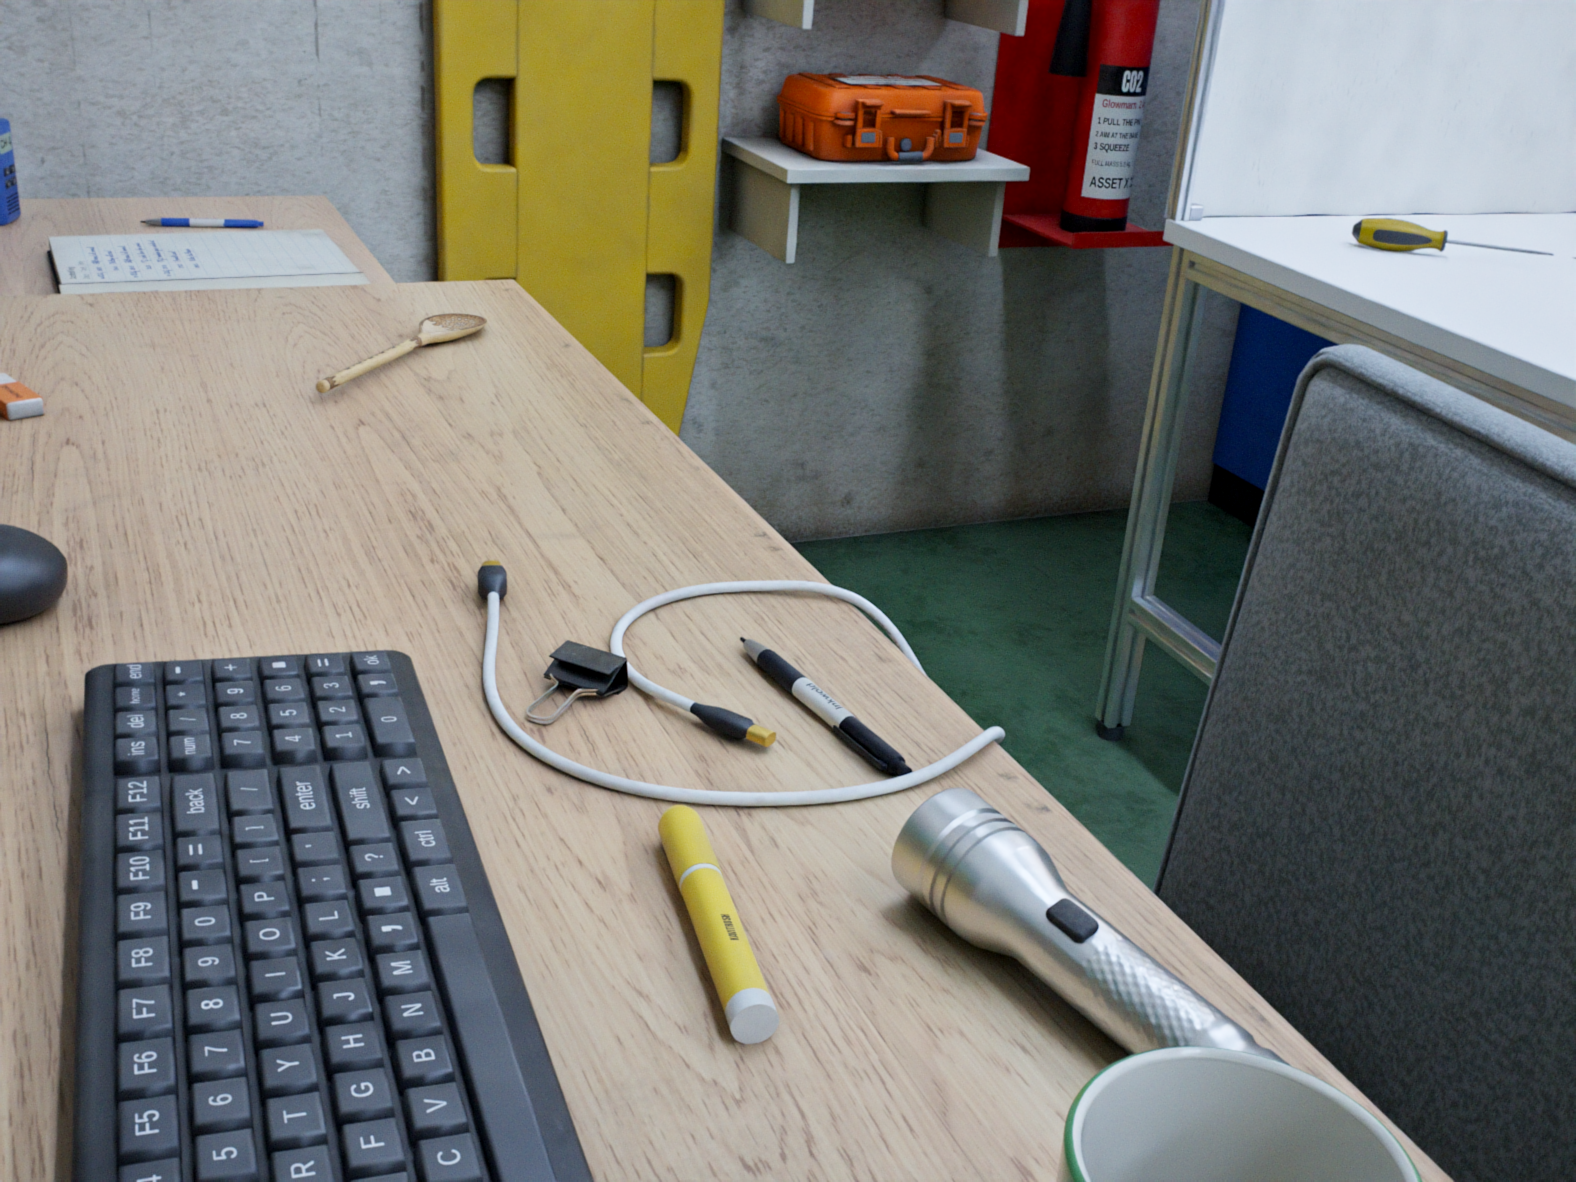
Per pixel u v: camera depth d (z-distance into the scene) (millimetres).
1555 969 617
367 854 580
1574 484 614
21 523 870
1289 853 752
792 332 2648
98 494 914
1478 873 653
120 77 2108
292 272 1734
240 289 1318
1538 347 1540
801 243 2590
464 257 2328
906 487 2861
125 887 547
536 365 1189
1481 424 661
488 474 984
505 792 663
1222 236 1912
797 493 2776
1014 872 568
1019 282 2783
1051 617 2608
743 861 630
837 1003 557
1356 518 720
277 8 2149
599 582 854
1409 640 689
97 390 1072
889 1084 522
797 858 635
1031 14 2584
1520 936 633
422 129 2286
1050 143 2693
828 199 2578
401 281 2360
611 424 1083
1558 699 610
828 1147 495
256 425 1033
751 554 902
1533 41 2095
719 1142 493
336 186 2271
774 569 886
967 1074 529
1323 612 736
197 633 770
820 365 2693
